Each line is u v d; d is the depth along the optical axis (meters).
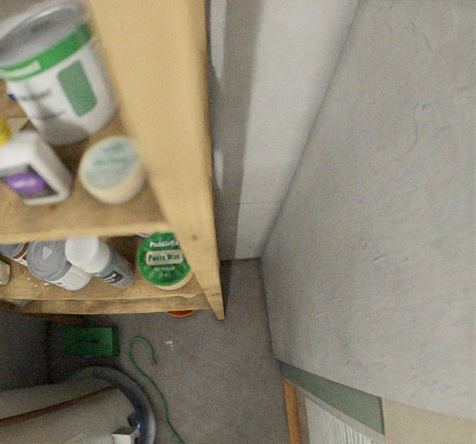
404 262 0.330
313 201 0.667
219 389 1.319
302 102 0.548
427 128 0.262
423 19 0.220
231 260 1.604
